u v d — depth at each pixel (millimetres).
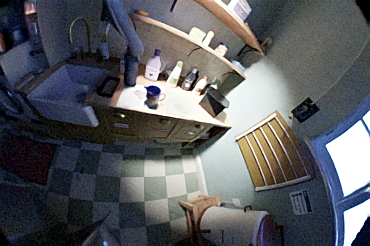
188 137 1012
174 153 1387
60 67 427
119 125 642
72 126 542
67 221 292
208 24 584
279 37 448
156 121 654
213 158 1103
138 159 1101
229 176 829
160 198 912
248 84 795
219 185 909
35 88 239
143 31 576
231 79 1010
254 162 625
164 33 620
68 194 465
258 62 684
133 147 1165
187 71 964
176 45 720
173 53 781
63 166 583
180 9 478
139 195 841
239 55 831
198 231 510
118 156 1002
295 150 365
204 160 1251
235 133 883
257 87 704
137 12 340
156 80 794
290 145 403
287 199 309
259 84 685
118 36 556
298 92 384
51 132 533
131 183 887
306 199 196
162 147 1244
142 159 1125
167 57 806
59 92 486
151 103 556
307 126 321
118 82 543
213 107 783
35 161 367
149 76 730
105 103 447
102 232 286
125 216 634
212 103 771
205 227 480
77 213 408
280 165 424
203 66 929
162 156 1275
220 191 871
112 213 595
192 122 724
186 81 839
